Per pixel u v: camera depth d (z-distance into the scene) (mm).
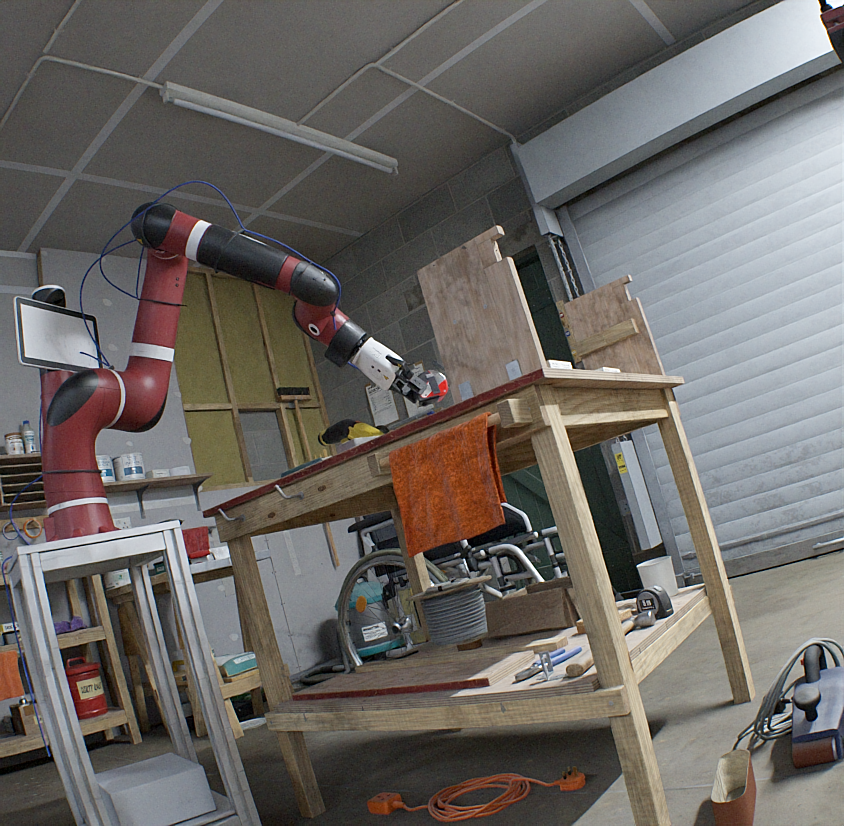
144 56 2493
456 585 1858
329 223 4435
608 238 3579
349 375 4832
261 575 4086
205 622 3692
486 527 1107
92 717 2787
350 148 3576
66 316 1508
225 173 3531
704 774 1166
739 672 1482
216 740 1266
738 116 3119
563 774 1324
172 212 1419
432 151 3901
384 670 1591
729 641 1500
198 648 1315
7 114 2464
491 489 1085
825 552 2857
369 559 2612
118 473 3455
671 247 3363
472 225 4156
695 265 3282
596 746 1527
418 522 1189
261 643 1594
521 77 3376
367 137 3586
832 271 2850
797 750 1017
